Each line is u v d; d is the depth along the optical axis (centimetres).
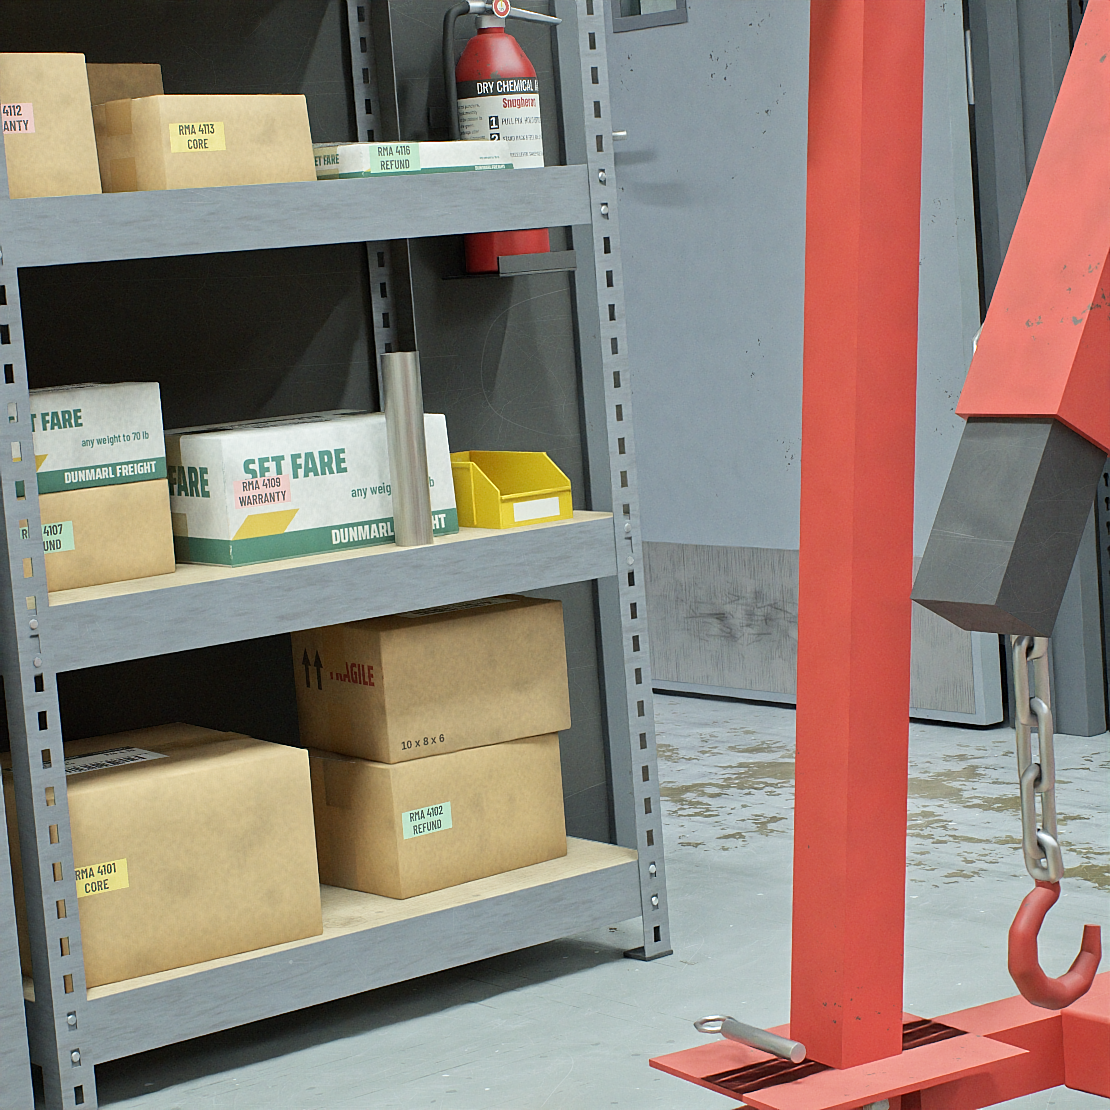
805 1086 222.2
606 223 322.3
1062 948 322.9
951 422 451.3
